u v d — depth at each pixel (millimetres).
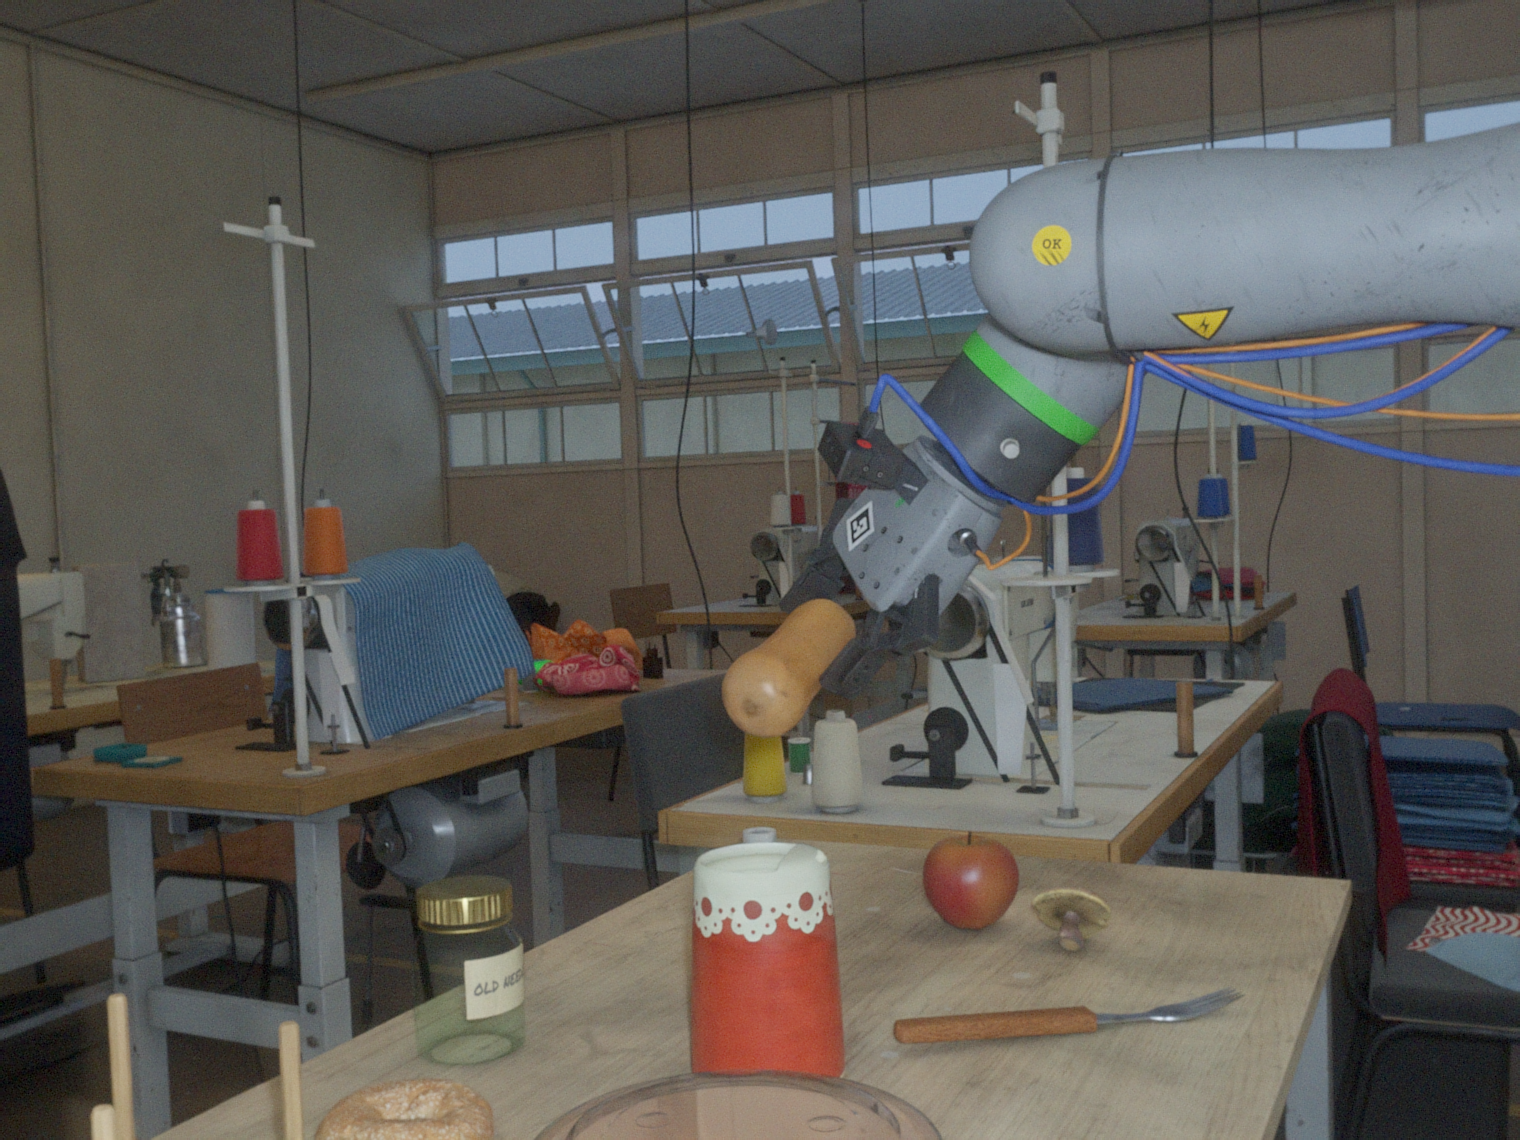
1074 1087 793
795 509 4890
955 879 1058
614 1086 817
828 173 6923
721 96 6994
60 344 5864
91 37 5817
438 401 7964
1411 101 5831
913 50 6378
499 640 2717
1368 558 6013
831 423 967
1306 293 754
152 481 6259
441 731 2493
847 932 1089
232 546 6652
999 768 1881
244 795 2076
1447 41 5778
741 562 7252
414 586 2562
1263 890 1161
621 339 7296
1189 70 6204
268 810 2058
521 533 7805
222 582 6597
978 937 1066
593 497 7599
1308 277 748
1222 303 767
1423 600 5918
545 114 7202
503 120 7285
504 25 5852
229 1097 2894
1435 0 5788
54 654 3237
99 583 3449
